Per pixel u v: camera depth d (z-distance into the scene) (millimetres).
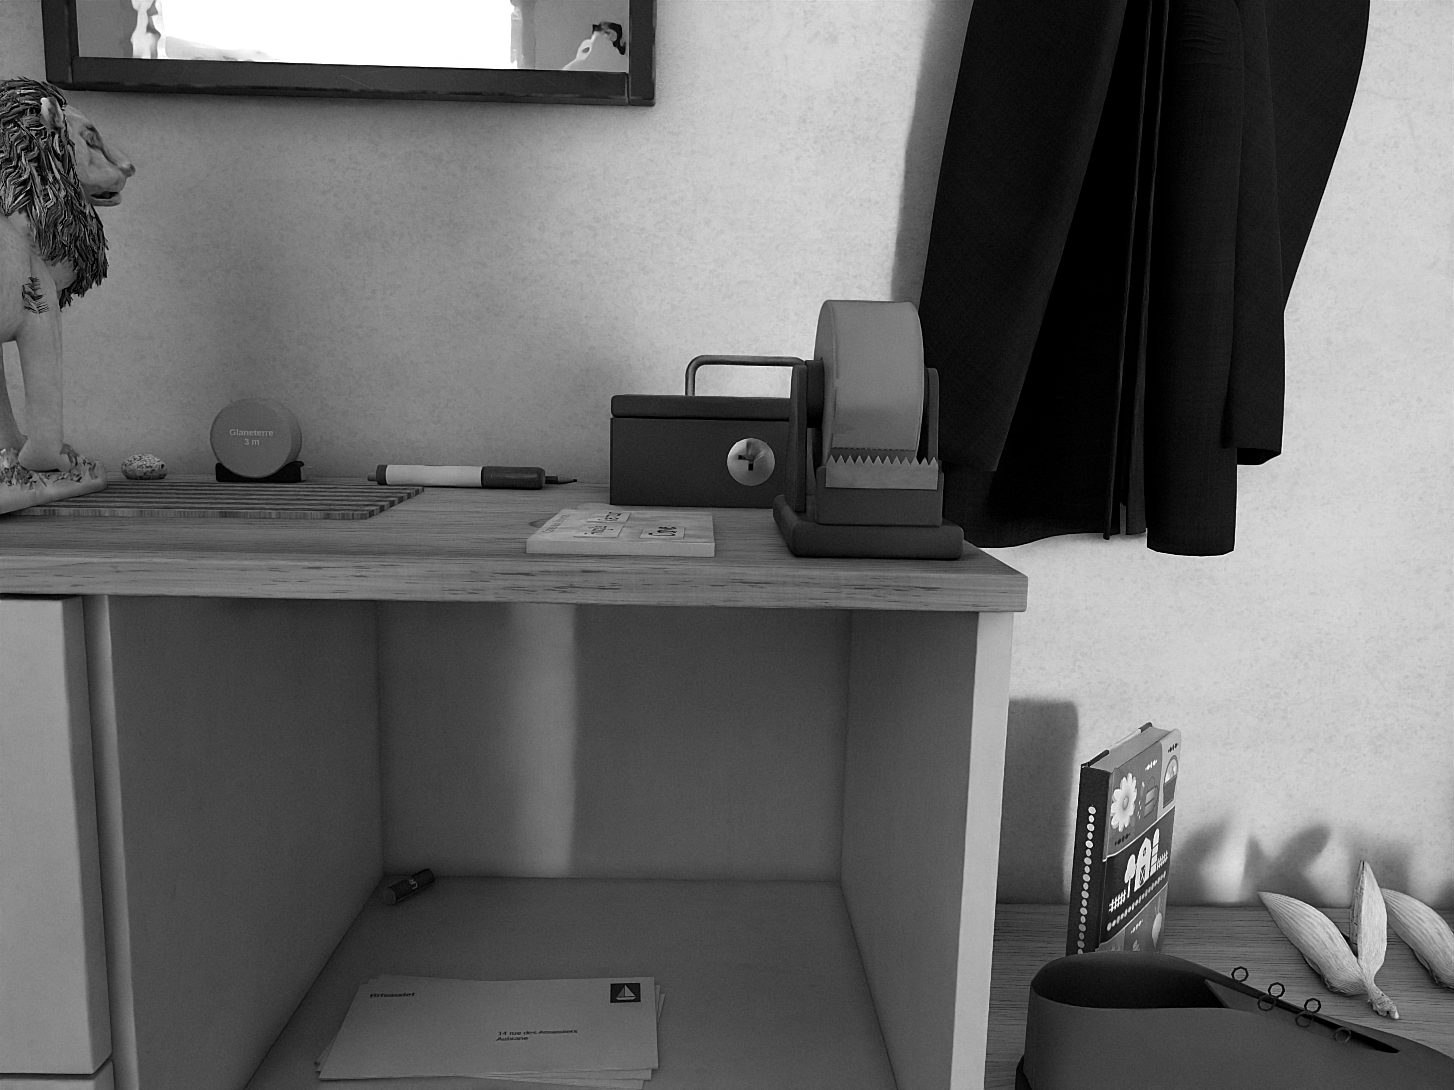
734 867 988
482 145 908
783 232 922
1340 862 1016
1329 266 934
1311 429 955
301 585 494
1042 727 991
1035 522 941
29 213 655
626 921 907
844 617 955
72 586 493
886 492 533
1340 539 970
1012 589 500
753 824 982
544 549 531
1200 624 979
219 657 635
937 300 877
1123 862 801
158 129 902
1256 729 995
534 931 887
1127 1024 665
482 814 976
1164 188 824
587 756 970
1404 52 909
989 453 855
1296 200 914
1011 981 869
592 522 604
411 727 963
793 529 538
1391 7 903
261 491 757
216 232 915
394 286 924
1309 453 958
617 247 922
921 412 551
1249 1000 712
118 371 931
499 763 970
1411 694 992
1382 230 930
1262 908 1004
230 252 918
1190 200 805
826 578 498
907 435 555
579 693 961
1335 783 1004
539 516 683
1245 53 809
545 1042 731
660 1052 729
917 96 908
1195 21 783
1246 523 966
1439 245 933
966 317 854
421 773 970
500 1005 774
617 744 969
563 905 932
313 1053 719
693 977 823
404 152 908
